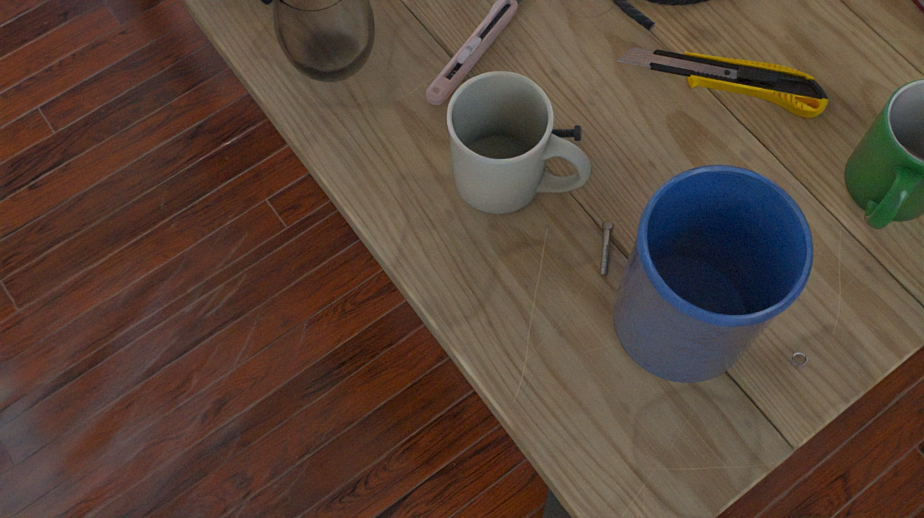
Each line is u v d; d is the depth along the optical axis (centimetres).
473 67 83.6
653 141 80.4
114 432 146.7
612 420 71.0
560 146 70.5
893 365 72.5
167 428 146.8
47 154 166.3
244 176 164.1
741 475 69.3
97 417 147.6
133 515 141.7
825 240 76.6
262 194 162.7
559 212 77.9
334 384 149.3
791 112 81.4
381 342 152.0
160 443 145.9
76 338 152.8
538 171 73.4
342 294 155.3
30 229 160.6
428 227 77.5
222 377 150.0
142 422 147.2
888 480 142.6
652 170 79.3
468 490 142.6
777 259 65.5
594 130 80.9
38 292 156.0
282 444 145.7
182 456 145.1
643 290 62.5
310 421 147.0
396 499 142.2
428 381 149.3
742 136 80.5
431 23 85.5
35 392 149.3
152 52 174.5
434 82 81.8
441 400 148.1
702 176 63.1
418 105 82.1
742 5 85.9
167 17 177.6
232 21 85.8
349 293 155.3
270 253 158.4
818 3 85.9
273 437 146.1
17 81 172.3
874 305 74.4
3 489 143.4
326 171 79.6
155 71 172.9
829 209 77.9
